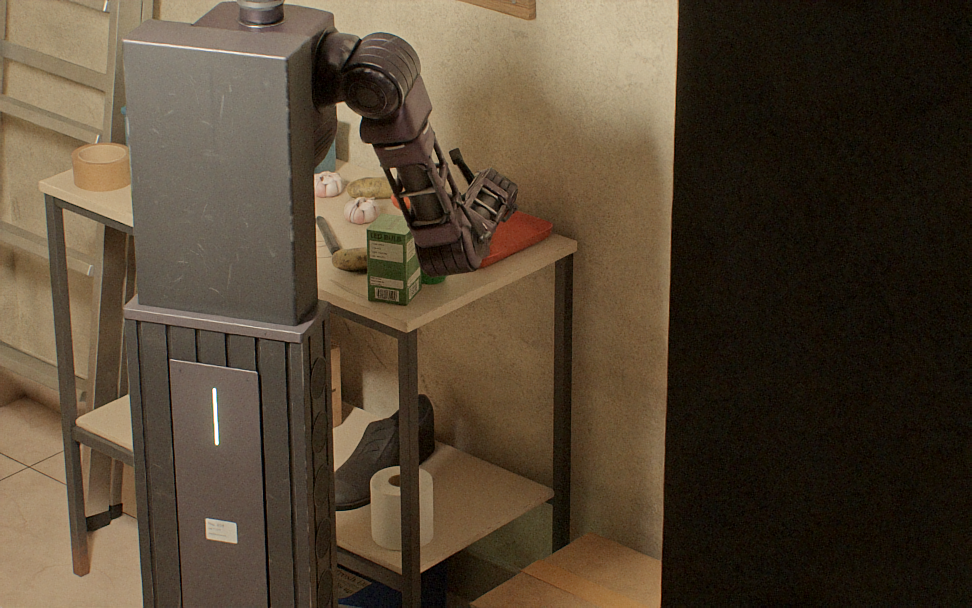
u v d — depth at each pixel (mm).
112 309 4905
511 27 4306
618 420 4429
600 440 4472
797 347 1396
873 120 1317
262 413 3726
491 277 4215
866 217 1339
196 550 3848
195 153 3603
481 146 4436
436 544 4366
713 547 1482
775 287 1393
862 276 1353
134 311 3716
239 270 3655
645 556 4424
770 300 1398
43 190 4573
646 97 4164
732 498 1461
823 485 1415
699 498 1477
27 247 4965
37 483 5202
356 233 4370
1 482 5206
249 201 3607
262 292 3658
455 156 4179
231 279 3665
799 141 1352
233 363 3702
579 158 4299
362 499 4472
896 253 1334
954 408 1341
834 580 1431
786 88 1347
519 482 4551
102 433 4724
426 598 4683
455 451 4651
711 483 1468
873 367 1367
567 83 4264
